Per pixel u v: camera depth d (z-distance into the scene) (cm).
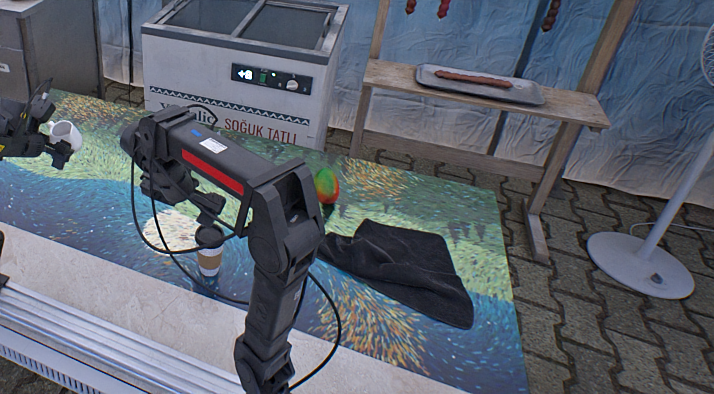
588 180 240.0
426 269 109.6
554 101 186.0
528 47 226.5
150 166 80.2
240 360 76.7
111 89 330.5
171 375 87.9
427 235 118.4
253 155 67.6
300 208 67.2
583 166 236.8
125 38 317.7
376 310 101.3
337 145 274.0
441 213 124.9
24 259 113.9
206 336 96.9
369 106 268.4
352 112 273.3
